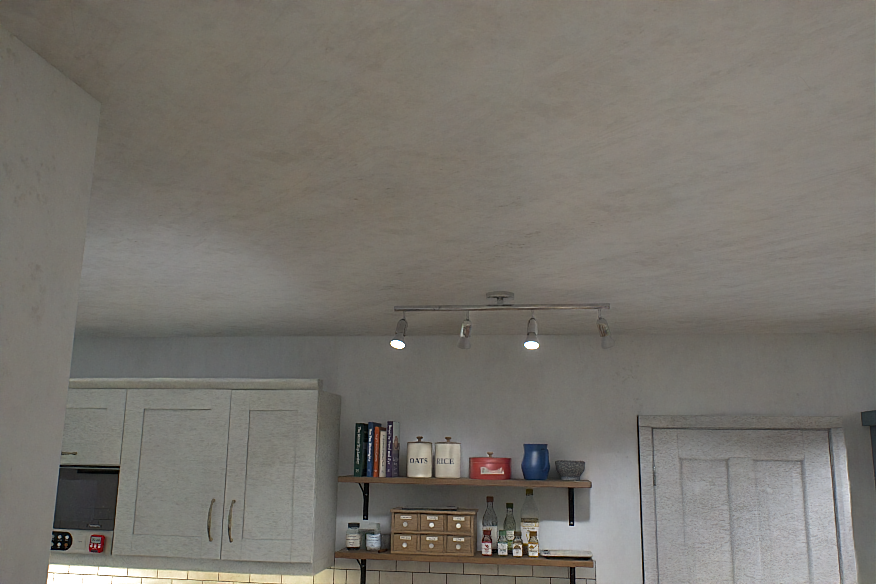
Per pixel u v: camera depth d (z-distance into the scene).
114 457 3.327
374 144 1.354
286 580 3.457
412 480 3.260
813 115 1.207
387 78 1.112
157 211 1.761
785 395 3.316
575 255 2.096
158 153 1.411
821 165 1.415
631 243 1.967
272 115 1.242
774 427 3.244
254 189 1.601
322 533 3.271
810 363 3.328
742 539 3.182
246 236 1.960
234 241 2.009
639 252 2.054
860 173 1.451
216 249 2.094
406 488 3.473
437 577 3.363
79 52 1.049
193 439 3.299
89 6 0.938
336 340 3.667
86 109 1.167
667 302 2.727
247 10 0.943
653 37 0.989
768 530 3.178
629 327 3.283
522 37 0.995
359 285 2.526
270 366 3.689
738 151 1.357
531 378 3.493
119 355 3.817
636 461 3.351
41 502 1.049
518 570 3.320
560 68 1.074
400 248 2.053
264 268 2.308
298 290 2.622
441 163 1.439
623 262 2.164
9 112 0.996
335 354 3.653
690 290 2.520
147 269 2.345
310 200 1.667
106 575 3.586
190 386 3.333
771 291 2.515
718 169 1.445
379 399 3.577
